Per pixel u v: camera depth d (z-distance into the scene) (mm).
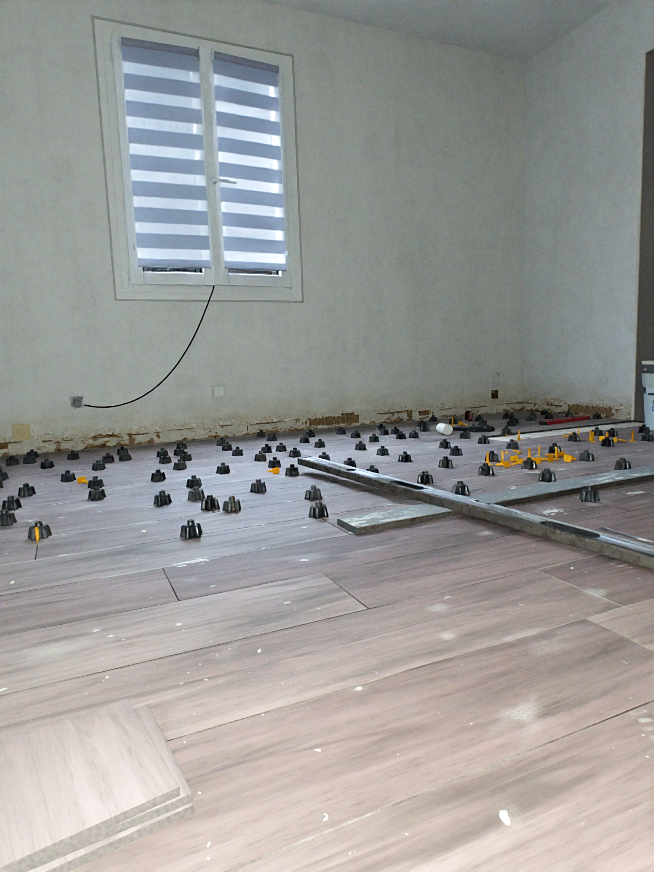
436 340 4058
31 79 2900
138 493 2001
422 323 3996
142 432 3295
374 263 3797
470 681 768
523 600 1015
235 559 1285
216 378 3441
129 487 2108
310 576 1166
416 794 573
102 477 2324
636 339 3519
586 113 3703
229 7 3257
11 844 496
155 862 505
